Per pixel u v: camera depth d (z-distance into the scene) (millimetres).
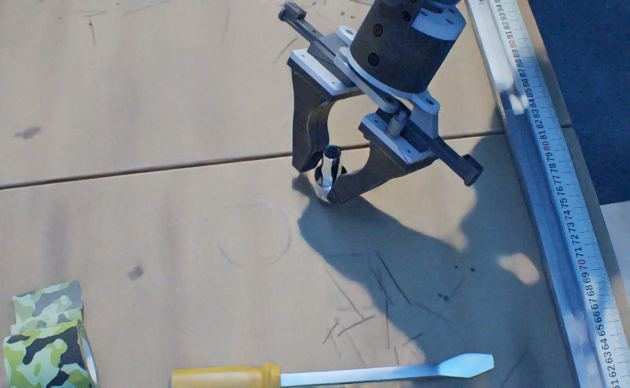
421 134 547
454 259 613
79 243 617
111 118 673
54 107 679
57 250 614
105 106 679
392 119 538
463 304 596
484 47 696
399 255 615
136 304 594
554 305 592
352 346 580
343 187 587
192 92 686
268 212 632
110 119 673
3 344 522
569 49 1884
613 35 1910
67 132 667
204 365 572
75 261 610
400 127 537
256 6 733
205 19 726
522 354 577
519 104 676
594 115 1792
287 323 588
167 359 574
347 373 552
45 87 689
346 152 658
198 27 721
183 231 623
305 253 615
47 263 609
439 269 609
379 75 531
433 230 625
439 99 684
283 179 646
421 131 547
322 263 611
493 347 580
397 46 519
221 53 707
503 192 642
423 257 614
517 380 567
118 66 700
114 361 572
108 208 632
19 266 607
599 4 1958
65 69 699
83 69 699
